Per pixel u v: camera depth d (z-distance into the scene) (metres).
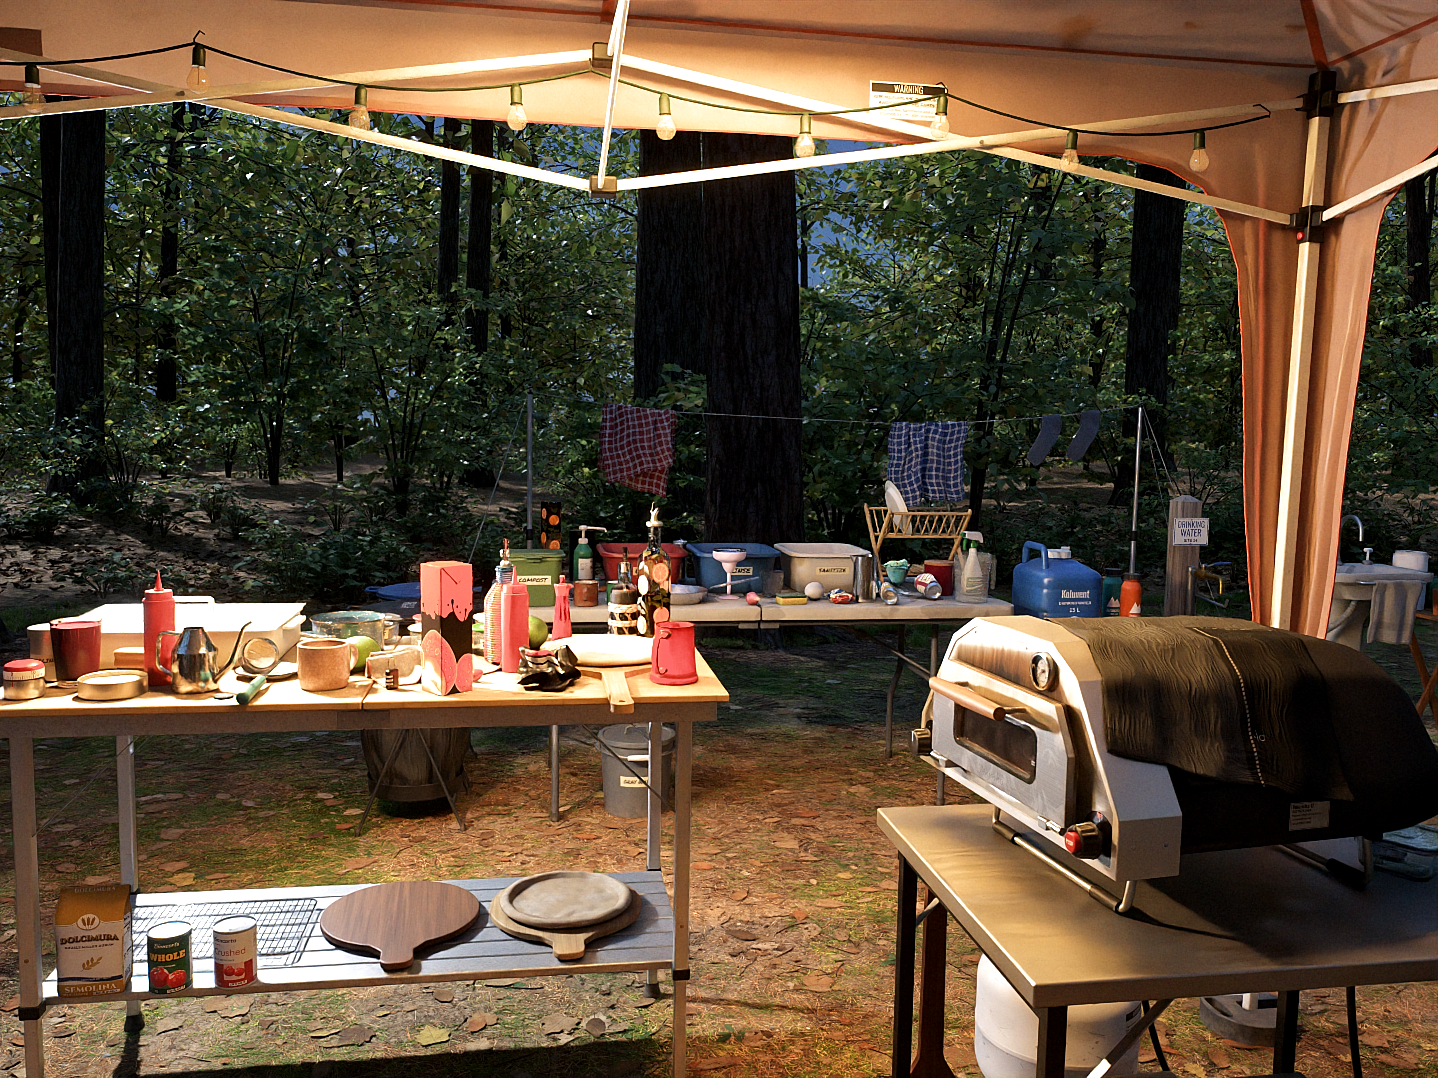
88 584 8.403
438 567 2.016
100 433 12.758
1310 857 1.694
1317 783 1.464
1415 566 4.570
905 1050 1.900
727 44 2.212
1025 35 2.226
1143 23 2.200
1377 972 1.378
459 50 2.138
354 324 13.825
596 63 2.137
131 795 2.468
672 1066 2.222
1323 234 2.400
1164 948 1.403
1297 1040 2.557
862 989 2.751
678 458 10.965
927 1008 1.977
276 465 16.771
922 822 1.836
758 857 3.582
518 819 3.886
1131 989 1.327
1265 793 1.447
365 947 2.217
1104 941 1.419
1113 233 38.679
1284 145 2.422
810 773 4.461
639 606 2.546
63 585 8.749
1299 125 2.420
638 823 3.865
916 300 40.824
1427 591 4.628
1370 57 2.282
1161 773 1.403
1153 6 2.151
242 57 1.986
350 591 8.365
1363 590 4.297
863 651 6.901
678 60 2.201
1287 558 2.483
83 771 4.327
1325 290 2.429
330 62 2.097
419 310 12.900
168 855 3.514
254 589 8.244
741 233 6.921
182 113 31.380
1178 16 2.185
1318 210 2.392
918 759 4.678
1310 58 2.345
